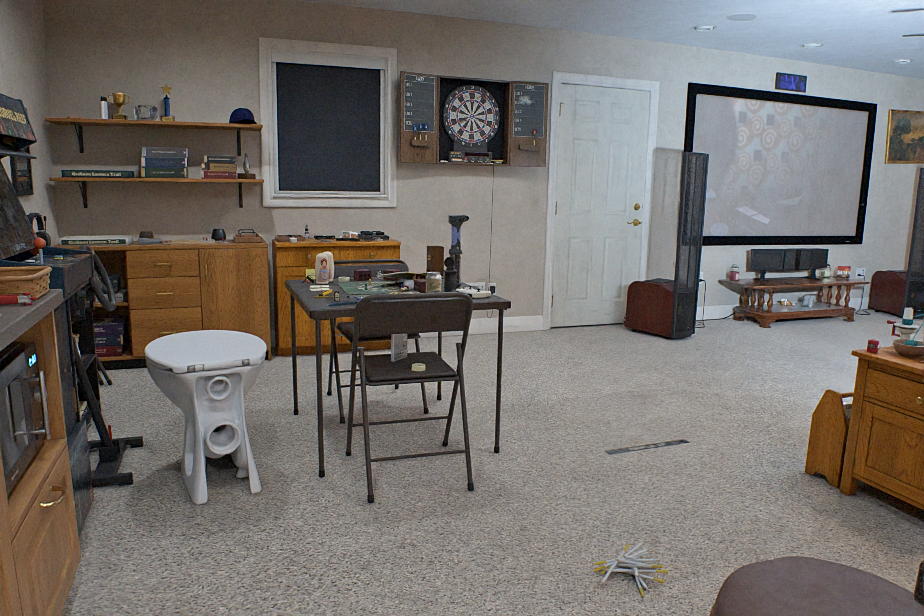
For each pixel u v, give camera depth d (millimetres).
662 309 5338
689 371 4433
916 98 6758
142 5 4198
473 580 2025
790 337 5535
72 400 2330
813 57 5935
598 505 2527
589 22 4984
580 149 5493
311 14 4572
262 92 4538
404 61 4855
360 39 4718
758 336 5551
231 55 4441
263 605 1873
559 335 5447
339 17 4640
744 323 6093
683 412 3608
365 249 4607
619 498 2587
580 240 5655
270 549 2169
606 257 5772
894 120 6674
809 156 6354
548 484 2702
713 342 5299
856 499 2587
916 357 2445
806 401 3826
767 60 5993
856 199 6678
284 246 4393
